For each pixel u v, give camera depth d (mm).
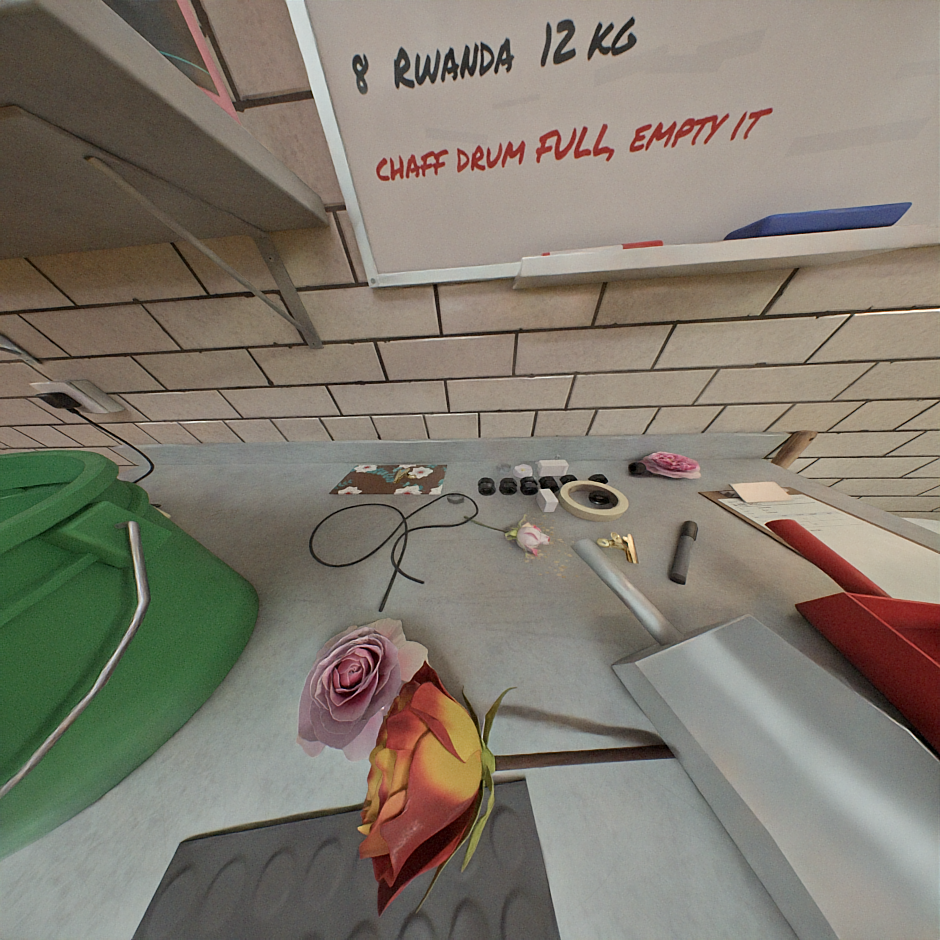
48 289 353
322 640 228
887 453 498
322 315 360
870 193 242
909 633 206
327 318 363
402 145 235
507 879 122
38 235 269
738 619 174
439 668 204
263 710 186
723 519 344
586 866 125
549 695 185
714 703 176
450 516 381
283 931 114
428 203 262
